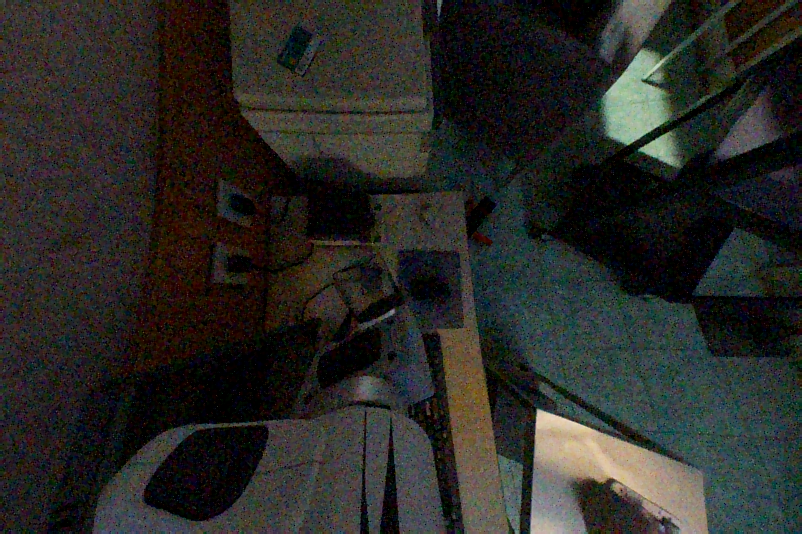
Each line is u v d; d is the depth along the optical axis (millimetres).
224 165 497
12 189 260
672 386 1301
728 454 1260
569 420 642
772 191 758
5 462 255
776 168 633
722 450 1262
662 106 1582
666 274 1201
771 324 1297
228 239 487
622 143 1539
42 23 297
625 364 1311
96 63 334
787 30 1359
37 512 275
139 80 377
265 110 456
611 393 1285
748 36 1449
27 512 269
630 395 1286
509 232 1427
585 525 607
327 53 446
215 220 460
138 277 345
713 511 1220
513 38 809
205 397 212
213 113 488
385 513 80
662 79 1613
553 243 1420
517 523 1179
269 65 438
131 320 337
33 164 273
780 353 1339
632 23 802
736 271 1412
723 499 1229
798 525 1225
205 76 484
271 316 585
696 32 1386
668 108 1580
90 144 315
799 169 770
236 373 245
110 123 336
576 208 1244
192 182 423
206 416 214
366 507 79
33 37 289
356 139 521
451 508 119
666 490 626
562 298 1363
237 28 446
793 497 1242
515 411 958
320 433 96
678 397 1293
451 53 954
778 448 1272
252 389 269
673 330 1349
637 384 1297
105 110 333
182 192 404
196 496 81
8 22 276
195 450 90
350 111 454
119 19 368
